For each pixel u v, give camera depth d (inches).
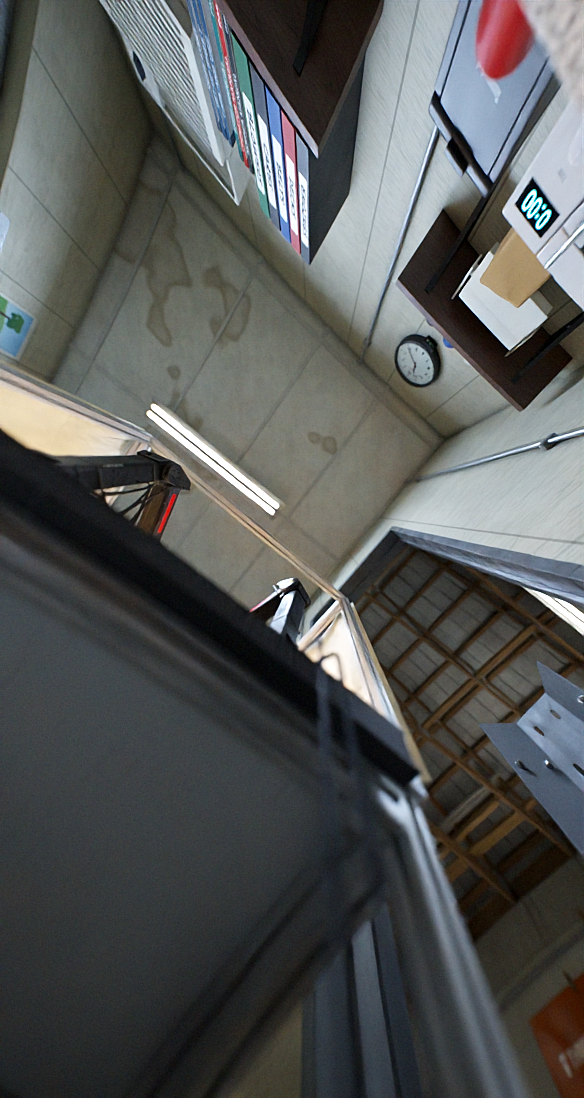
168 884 12.11
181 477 25.03
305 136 30.78
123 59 55.78
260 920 12.47
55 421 22.94
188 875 12.05
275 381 70.24
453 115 21.36
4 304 57.94
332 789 5.17
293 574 80.79
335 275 53.73
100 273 66.24
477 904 176.91
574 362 38.60
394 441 73.08
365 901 10.29
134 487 75.79
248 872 12.05
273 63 29.67
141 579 8.81
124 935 12.49
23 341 62.83
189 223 64.56
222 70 34.54
